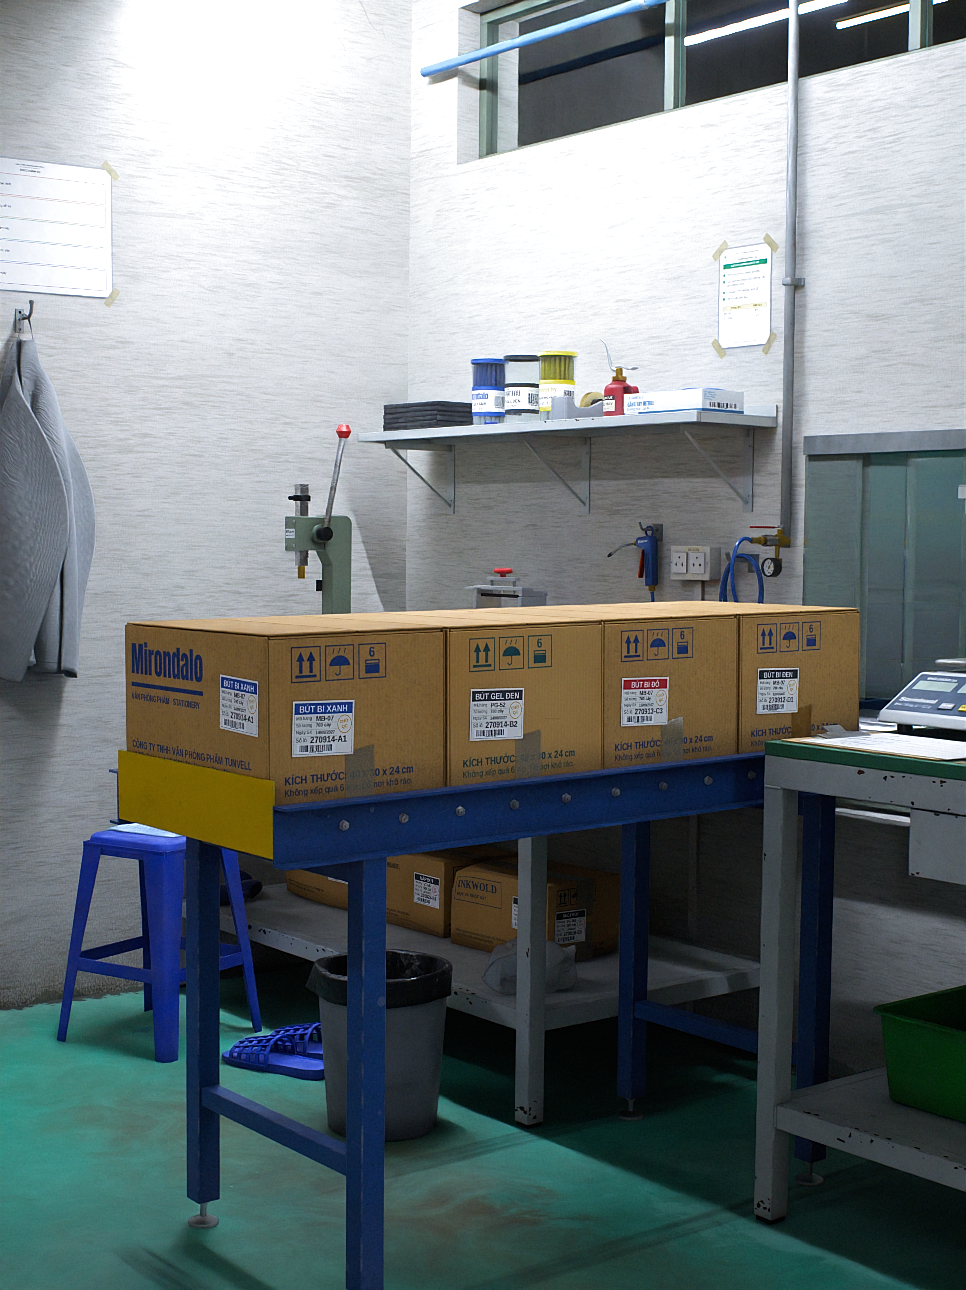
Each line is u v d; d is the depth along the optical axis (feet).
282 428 15.215
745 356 12.862
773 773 9.540
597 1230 9.553
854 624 10.413
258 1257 9.128
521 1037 11.217
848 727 10.427
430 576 15.803
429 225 15.683
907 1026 9.502
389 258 15.792
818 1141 9.376
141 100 14.250
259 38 14.875
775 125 12.578
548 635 8.996
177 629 8.624
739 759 9.665
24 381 13.574
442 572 15.669
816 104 12.285
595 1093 11.962
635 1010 11.349
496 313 15.007
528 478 14.746
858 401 12.082
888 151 11.823
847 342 12.140
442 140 15.510
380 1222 8.378
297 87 15.124
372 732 8.388
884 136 11.845
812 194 12.337
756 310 12.762
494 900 12.763
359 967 8.264
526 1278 8.911
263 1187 10.131
